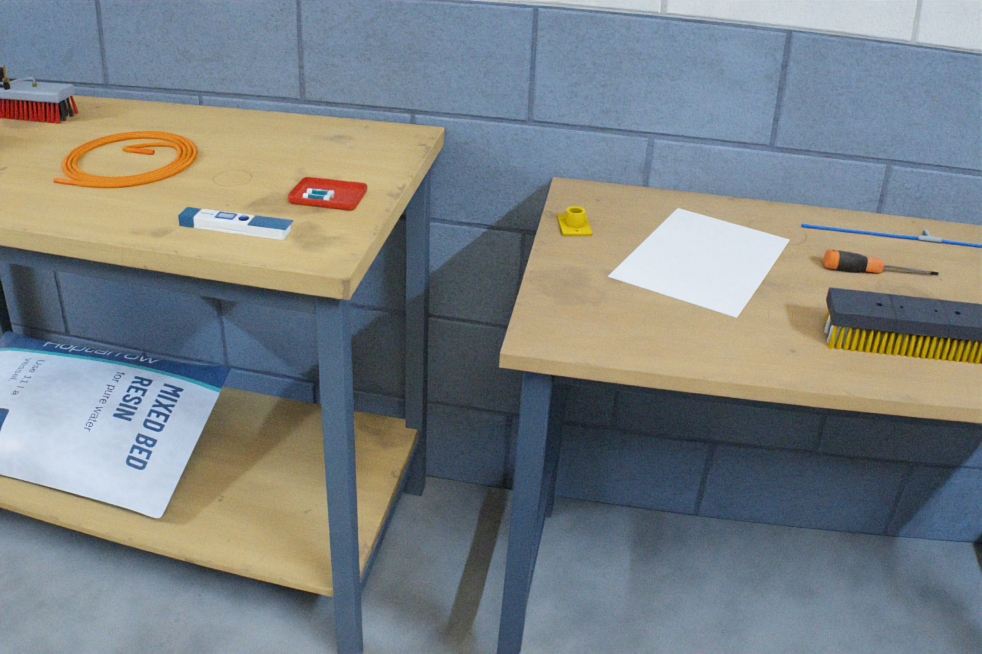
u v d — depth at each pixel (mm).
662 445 1941
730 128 1621
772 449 1877
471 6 1656
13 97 1795
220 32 1808
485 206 1816
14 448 1803
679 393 1226
